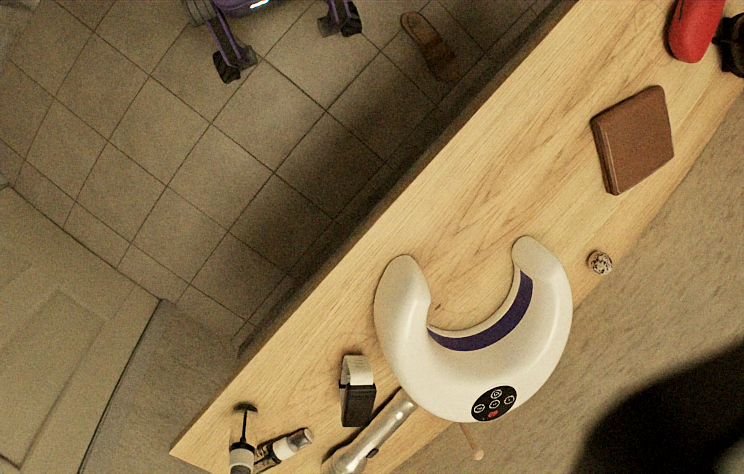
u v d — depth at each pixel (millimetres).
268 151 1150
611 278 424
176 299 1282
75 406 708
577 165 365
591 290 437
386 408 426
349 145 1187
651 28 317
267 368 394
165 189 1133
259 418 422
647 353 333
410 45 1094
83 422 695
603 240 410
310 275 1254
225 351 1321
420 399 338
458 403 341
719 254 316
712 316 292
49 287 892
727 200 333
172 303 1278
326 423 442
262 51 1030
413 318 318
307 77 1084
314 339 390
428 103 1176
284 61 1053
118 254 1179
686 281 337
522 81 322
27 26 824
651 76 339
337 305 378
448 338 397
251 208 1209
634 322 366
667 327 329
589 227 399
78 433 663
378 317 360
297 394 415
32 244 937
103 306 1022
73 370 786
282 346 387
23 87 896
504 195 364
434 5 1054
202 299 1300
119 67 957
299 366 400
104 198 1099
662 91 330
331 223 1277
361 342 401
